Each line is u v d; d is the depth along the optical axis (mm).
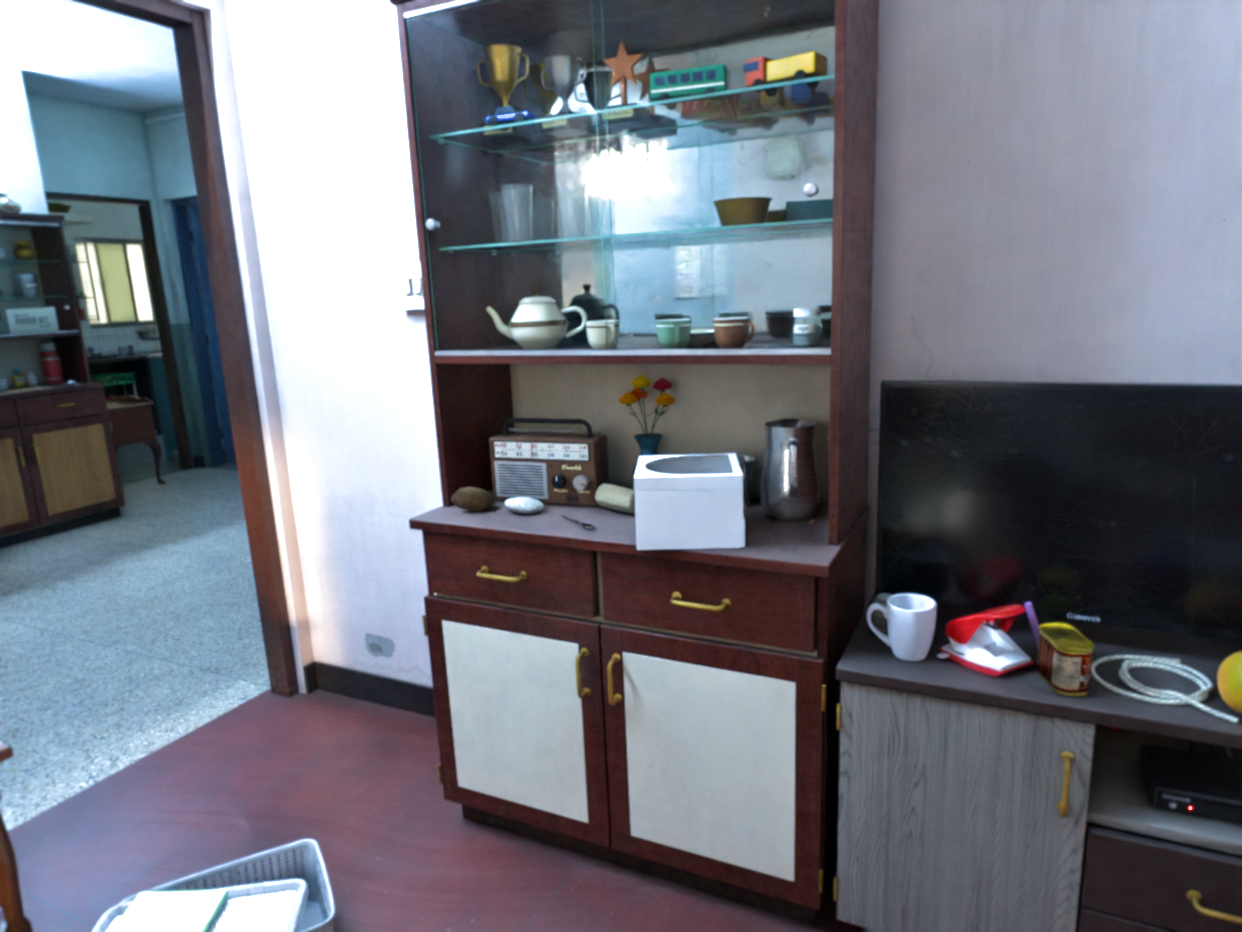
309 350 2420
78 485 4823
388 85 2097
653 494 1504
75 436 4791
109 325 8430
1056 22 1448
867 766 1456
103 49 4506
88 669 2945
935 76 1549
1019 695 1312
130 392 8367
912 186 1608
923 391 1493
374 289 2262
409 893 1770
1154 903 1289
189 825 2033
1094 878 1322
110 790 2196
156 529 4779
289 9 2184
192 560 4164
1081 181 1483
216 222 2351
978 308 1603
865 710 1435
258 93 2294
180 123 5846
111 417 5663
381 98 2115
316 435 2484
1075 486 1416
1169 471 1349
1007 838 1372
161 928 1477
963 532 1515
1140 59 1407
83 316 7834
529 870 1825
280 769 2262
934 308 1638
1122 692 1296
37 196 4922
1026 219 1534
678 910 1690
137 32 4254
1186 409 1320
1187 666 1384
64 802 2150
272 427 2507
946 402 1480
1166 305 1466
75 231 8009
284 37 2212
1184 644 1464
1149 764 1375
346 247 2274
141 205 6069
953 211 1585
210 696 2703
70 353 4975
